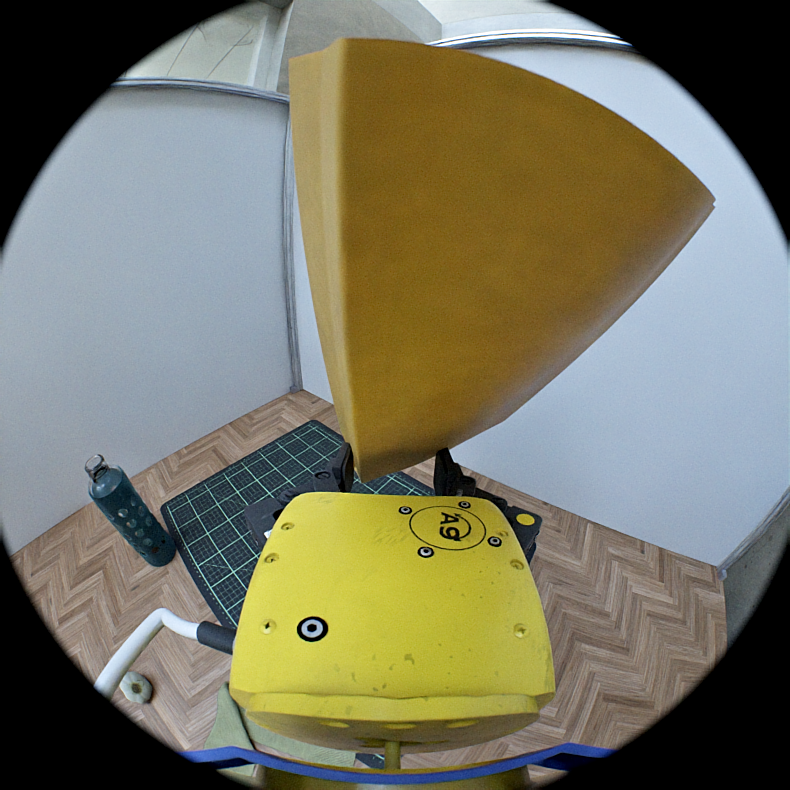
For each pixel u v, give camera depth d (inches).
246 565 14.26
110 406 15.46
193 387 22.35
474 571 2.98
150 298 16.25
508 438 20.20
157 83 6.63
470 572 2.96
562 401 16.66
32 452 8.99
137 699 3.97
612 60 4.65
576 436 16.82
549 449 18.43
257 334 26.76
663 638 7.93
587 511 17.98
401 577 2.86
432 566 3.05
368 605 2.43
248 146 16.82
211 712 5.69
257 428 26.68
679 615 8.76
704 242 7.39
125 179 10.07
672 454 12.54
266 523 4.55
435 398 3.25
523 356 2.49
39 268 7.10
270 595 2.47
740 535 8.84
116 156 8.37
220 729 4.93
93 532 12.11
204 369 22.85
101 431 14.98
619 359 13.39
